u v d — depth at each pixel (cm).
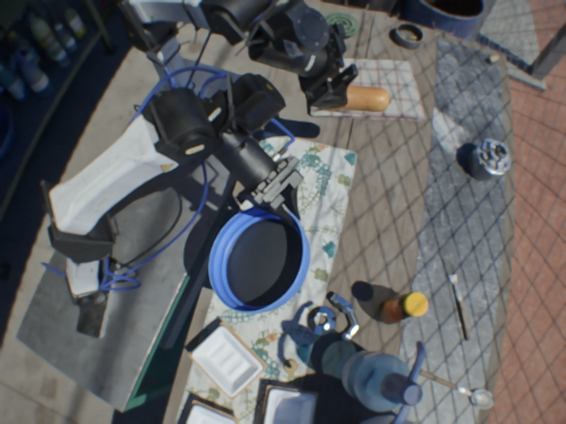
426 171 83.8
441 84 92.6
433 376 67.5
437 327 72.0
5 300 144.5
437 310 73.2
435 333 71.6
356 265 76.5
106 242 50.1
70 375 75.4
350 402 67.4
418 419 65.8
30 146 149.2
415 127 87.8
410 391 39.4
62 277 83.3
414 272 75.9
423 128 87.8
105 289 73.8
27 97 157.0
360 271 76.1
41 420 127.4
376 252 77.5
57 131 174.2
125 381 75.6
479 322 72.2
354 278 75.6
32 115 154.7
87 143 171.4
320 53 51.0
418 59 95.5
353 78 51.5
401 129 87.5
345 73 51.7
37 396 130.8
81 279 62.5
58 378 134.2
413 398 39.1
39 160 168.6
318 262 76.6
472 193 82.0
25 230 156.0
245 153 47.4
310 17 41.5
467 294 74.2
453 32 140.1
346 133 86.9
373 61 93.8
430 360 69.8
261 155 48.5
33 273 149.2
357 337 71.7
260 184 47.7
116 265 83.7
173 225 88.0
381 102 61.4
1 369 133.7
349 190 81.9
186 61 105.0
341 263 76.7
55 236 41.9
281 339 71.5
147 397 88.6
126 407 75.1
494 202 81.3
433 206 80.8
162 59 65.6
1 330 139.7
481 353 69.9
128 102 179.2
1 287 146.4
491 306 73.2
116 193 44.4
